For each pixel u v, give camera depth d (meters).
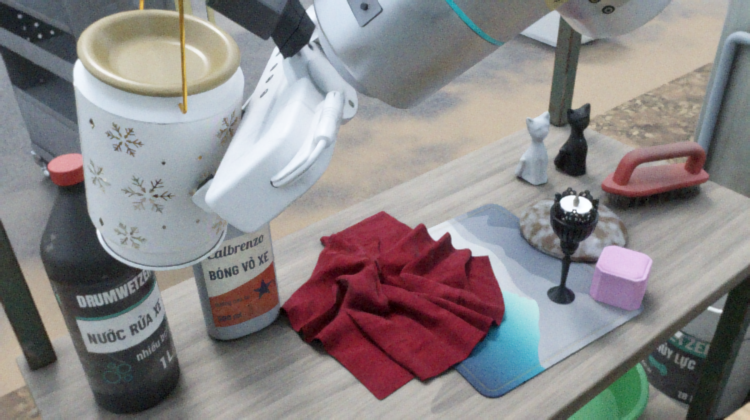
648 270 0.823
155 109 0.427
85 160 0.476
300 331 0.824
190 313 0.856
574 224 0.770
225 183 0.392
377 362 0.777
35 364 0.781
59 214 0.615
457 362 0.773
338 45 0.385
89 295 0.633
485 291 0.869
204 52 0.478
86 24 1.894
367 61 0.384
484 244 0.951
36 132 2.485
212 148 0.462
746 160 1.618
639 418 1.260
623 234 0.942
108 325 0.657
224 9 0.404
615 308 0.838
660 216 0.997
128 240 0.496
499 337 0.803
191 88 0.424
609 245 0.918
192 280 0.909
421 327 0.805
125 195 0.467
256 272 0.778
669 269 0.899
